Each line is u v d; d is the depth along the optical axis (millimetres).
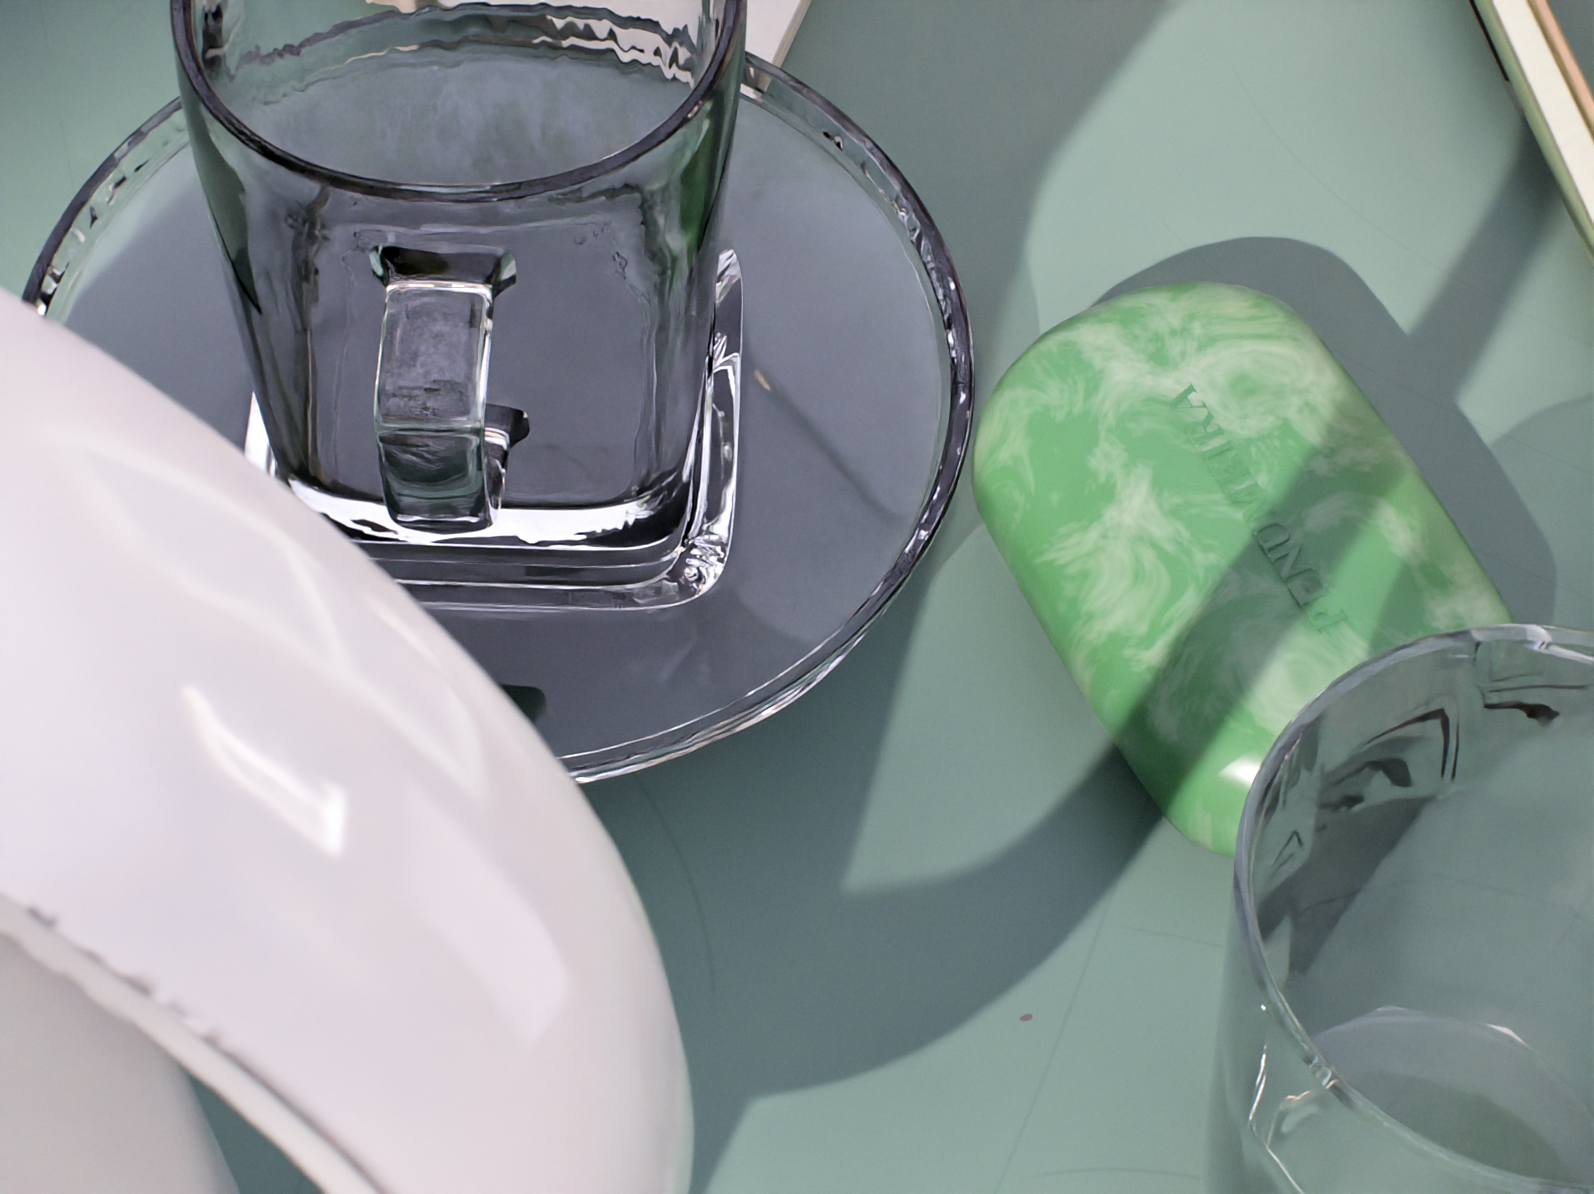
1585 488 512
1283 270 533
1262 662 459
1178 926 471
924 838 478
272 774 151
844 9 560
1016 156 544
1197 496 473
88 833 145
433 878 157
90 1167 290
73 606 145
